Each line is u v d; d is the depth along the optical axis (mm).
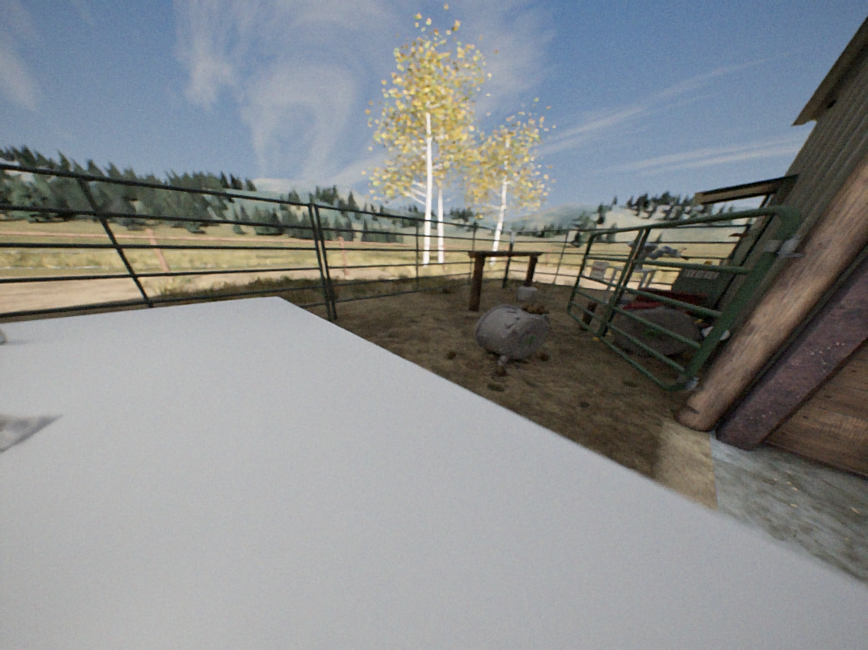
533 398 1436
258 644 126
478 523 184
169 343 491
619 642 130
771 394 984
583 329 2676
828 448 1005
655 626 136
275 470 223
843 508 852
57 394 323
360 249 2725
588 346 2242
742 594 150
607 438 1144
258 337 534
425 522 184
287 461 233
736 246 2996
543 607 142
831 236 800
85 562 156
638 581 154
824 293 856
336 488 208
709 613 141
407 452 246
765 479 955
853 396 924
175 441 252
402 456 242
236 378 372
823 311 871
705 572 160
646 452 1070
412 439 263
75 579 149
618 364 1899
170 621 133
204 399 320
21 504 189
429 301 3921
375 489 208
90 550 162
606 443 1114
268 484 210
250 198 1930
